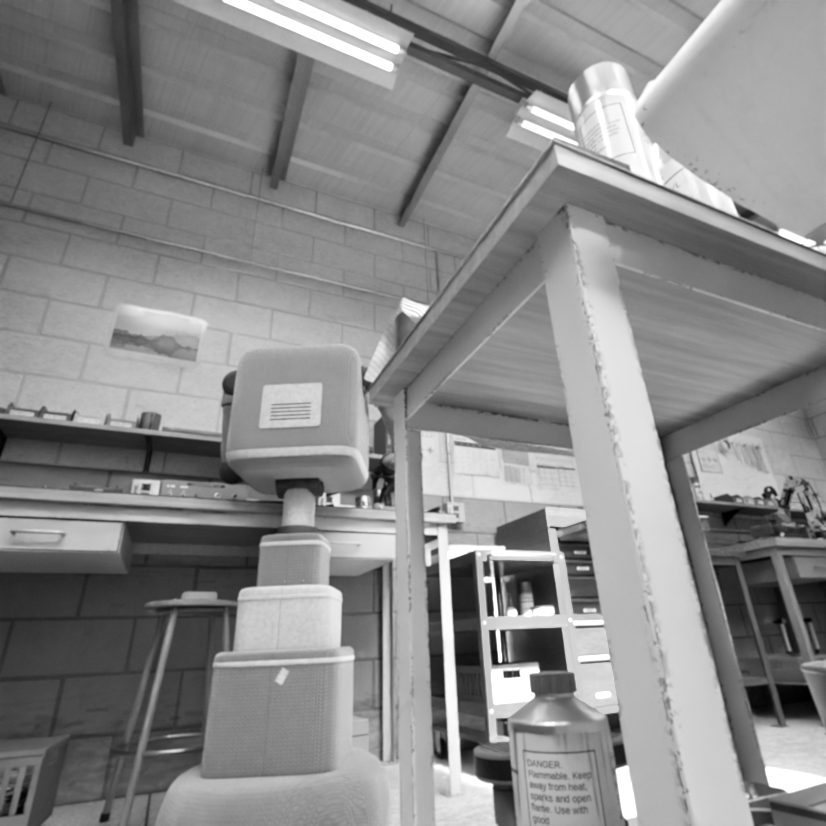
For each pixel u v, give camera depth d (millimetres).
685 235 457
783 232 3345
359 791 1223
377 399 733
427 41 2455
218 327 2713
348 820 1168
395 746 2254
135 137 2975
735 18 288
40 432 2089
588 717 431
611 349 365
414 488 688
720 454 3985
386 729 2227
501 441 842
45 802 1578
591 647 2297
